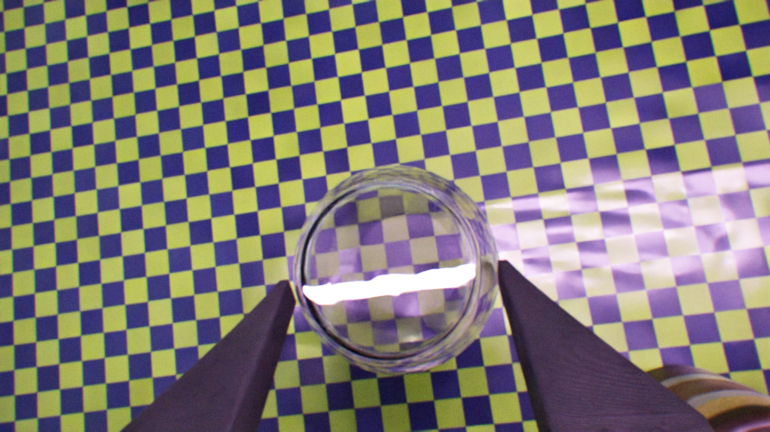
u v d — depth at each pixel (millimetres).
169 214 296
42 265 303
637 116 264
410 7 290
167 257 292
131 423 126
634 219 257
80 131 311
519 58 277
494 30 281
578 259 259
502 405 255
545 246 262
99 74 314
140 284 293
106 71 314
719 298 247
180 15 312
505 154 271
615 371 117
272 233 285
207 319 284
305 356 273
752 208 250
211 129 299
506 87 276
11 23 329
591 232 259
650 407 107
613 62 269
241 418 127
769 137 253
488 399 256
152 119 305
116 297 294
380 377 266
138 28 315
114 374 288
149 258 294
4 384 297
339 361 270
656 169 259
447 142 277
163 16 313
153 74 309
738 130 256
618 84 267
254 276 283
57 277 301
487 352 259
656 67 265
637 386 112
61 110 315
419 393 262
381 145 282
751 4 263
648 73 266
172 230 294
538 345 128
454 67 282
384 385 265
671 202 256
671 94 263
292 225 284
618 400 110
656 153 260
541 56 275
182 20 311
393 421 262
